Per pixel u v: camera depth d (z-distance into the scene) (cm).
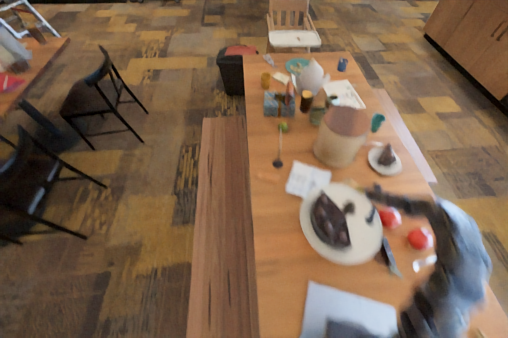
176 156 204.8
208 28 353.5
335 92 149.9
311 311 76.6
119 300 138.7
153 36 333.3
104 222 167.0
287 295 80.2
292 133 126.8
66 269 147.9
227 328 96.9
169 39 329.5
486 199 188.3
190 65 291.6
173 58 300.1
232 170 144.9
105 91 185.2
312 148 120.8
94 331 129.5
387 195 65.1
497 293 147.2
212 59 301.5
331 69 166.1
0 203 109.9
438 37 321.9
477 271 36.1
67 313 134.1
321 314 76.2
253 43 330.1
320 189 94.1
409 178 111.3
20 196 128.3
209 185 137.9
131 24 353.6
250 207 130.2
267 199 102.2
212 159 149.6
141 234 162.7
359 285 82.8
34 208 127.4
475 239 38.8
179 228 166.1
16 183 133.1
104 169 194.3
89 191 181.5
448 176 200.9
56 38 180.4
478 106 260.1
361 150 121.0
